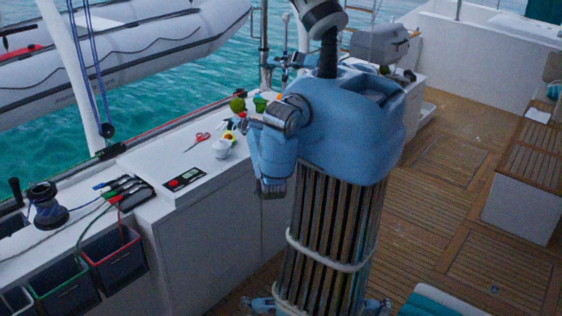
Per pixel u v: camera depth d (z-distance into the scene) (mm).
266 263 2471
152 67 2965
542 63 4090
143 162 1847
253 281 2342
